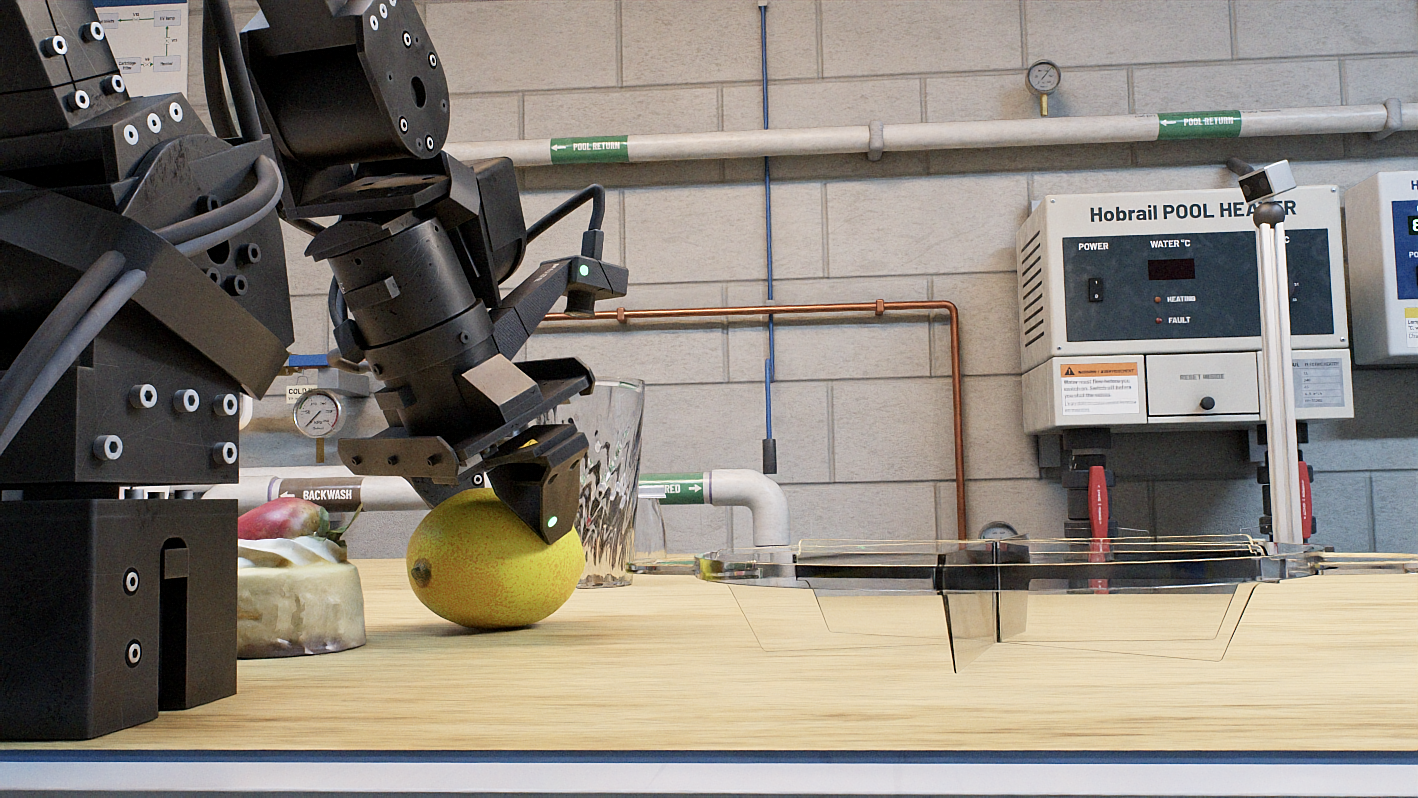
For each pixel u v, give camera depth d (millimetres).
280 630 533
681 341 2464
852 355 2439
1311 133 2353
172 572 389
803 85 2488
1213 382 2062
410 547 621
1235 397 2058
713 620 659
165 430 392
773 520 1958
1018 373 2418
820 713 364
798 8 2501
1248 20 2438
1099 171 2439
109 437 364
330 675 472
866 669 456
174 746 335
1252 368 2060
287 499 574
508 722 361
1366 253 2274
